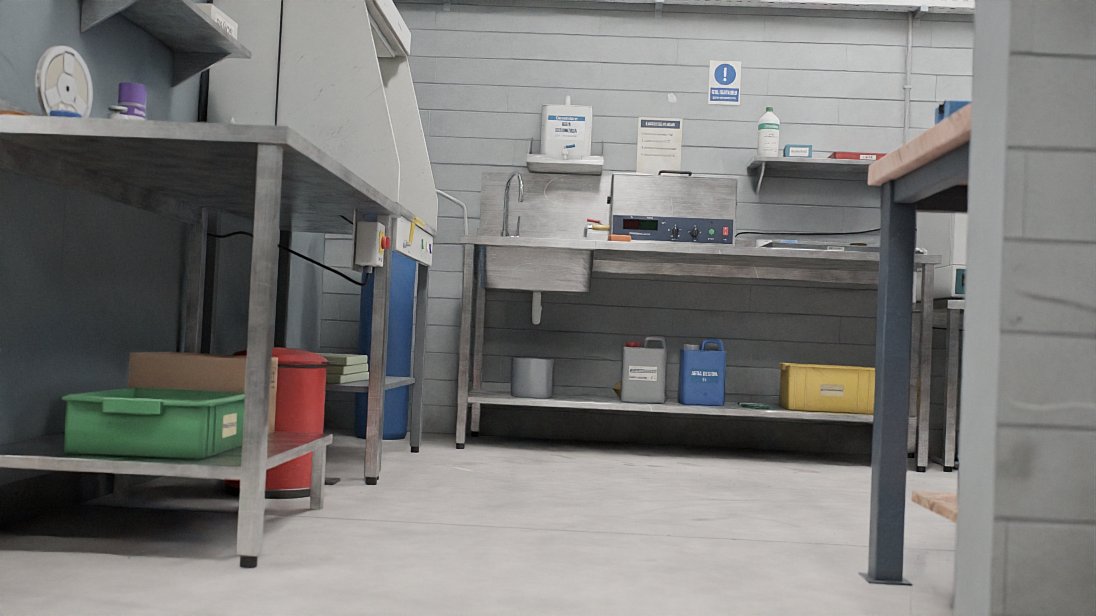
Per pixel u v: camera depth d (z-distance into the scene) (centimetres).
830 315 510.6
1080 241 147.7
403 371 478.2
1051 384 147.1
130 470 213.0
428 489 330.2
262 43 349.0
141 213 307.0
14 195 239.2
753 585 217.7
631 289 514.2
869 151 511.9
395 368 475.1
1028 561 146.5
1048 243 147.8
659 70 516.8
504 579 212.8
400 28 414.6
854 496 358.9
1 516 239.7
